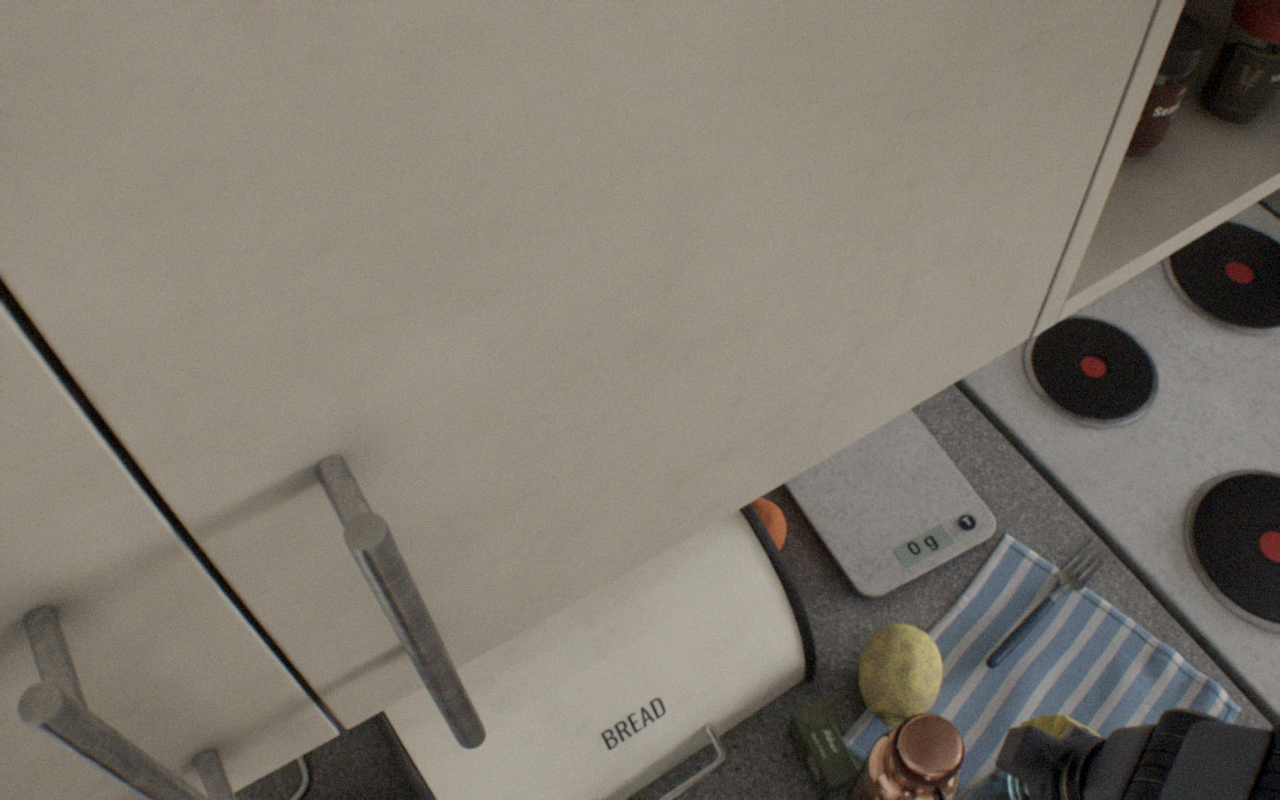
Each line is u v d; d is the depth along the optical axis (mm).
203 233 230
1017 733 518
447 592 403
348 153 237
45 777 343
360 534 276
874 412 503
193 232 228
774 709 993
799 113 315
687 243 331
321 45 213
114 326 233
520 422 350
